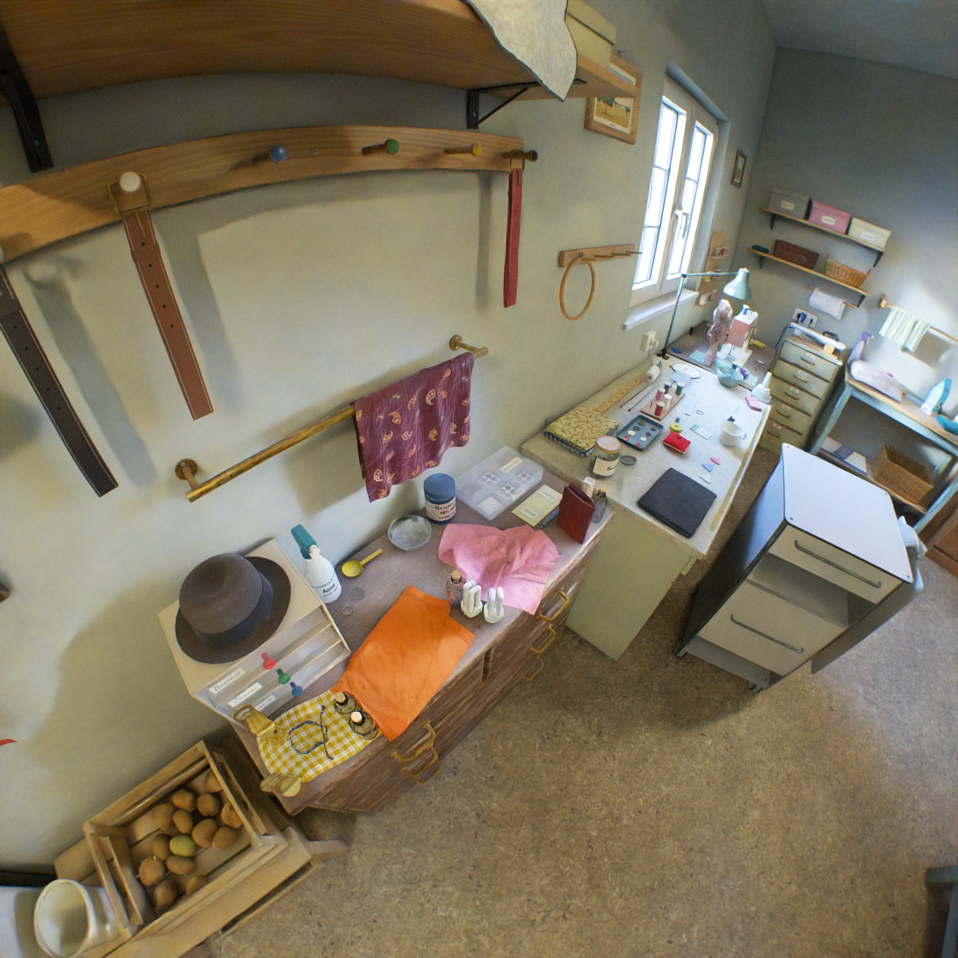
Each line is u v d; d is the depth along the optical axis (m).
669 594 1.695
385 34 0.249
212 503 0.572
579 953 0.706
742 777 1.064
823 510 0.885
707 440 1.304
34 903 0.366
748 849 0.870
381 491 0.738
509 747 1.232
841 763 1.014
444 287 0.714
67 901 0.390
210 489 0.479
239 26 0.181
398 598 0.801
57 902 0.369
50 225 0.231
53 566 0.389
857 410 2.148
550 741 1.244
